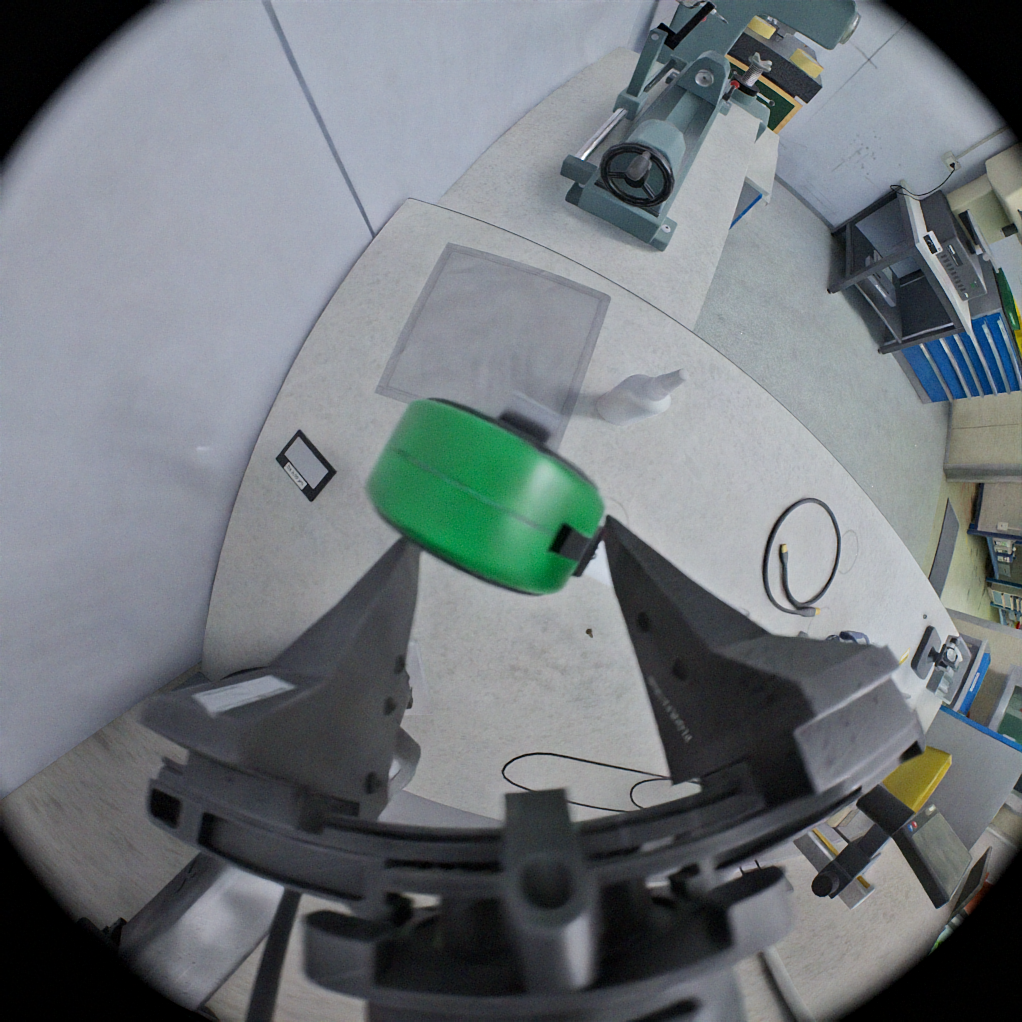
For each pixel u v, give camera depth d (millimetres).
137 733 161
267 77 73
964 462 1228
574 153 362
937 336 855
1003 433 868
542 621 310
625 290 300
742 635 56
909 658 384
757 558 326
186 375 177
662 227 356
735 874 278
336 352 282
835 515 335
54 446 83
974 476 1155
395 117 188
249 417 277
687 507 315
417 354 288
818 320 1255
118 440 134
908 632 375
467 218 284
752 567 326
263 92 81
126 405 132
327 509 290
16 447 55
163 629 228
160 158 62
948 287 606
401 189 281
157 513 194
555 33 213
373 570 81
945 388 1081
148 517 185
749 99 406
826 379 1271
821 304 1254
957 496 1484
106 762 108
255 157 117
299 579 290
